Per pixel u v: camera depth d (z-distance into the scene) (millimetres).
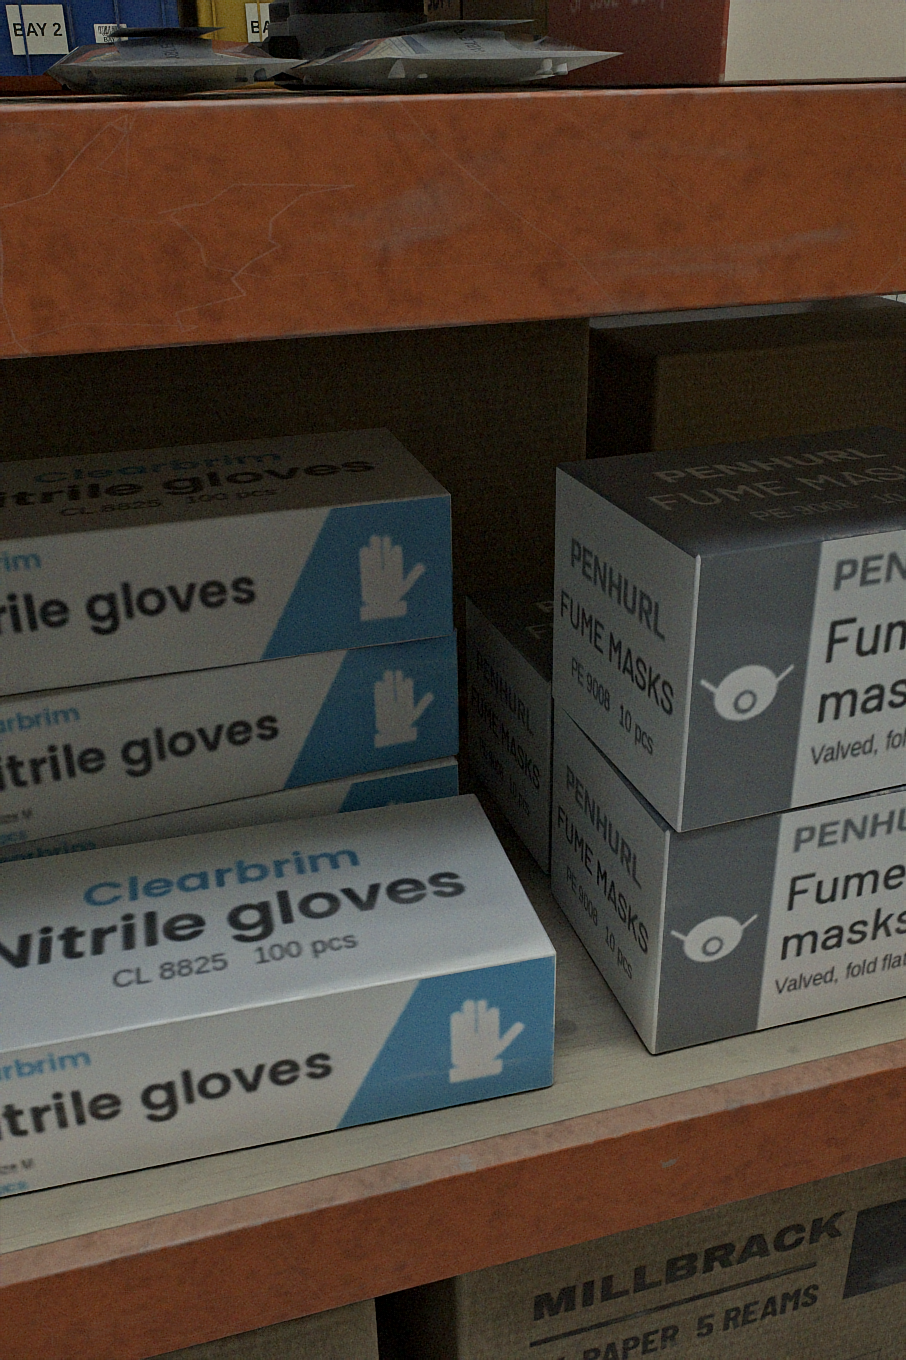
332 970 452
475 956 457
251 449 595
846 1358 664
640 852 482
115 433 691
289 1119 462
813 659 439
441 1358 626
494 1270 554
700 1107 478
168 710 530
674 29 381
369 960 456
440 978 451
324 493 528
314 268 303
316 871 509
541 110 302
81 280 289
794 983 508
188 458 582
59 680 512
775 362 820
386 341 709
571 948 568
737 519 437
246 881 503
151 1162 454
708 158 319
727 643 423
